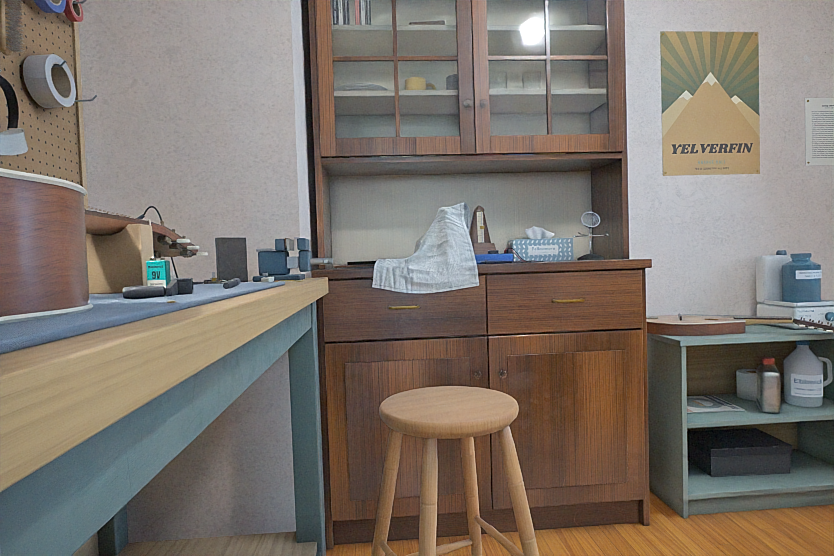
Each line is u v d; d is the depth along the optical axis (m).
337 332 1.631
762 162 2.152
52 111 1.272
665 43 2.101
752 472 1.932
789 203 2.167
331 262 1.331
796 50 2.146
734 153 2.139
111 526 1.373
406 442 1.657
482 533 1.735
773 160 2.155
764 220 2.161
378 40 1.845
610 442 1.708
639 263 1.690
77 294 0.419
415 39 1.847
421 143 1.740
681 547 1.618
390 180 2.023
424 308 1.650
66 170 1.322
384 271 1.624
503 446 1.116
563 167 1.971
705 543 1.635
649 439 2.005
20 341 0.272
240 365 0.689
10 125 1.078
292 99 1.512
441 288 1.641
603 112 1.947
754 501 1.830
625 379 1.705
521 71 2.047
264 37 1.500
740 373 2.064
